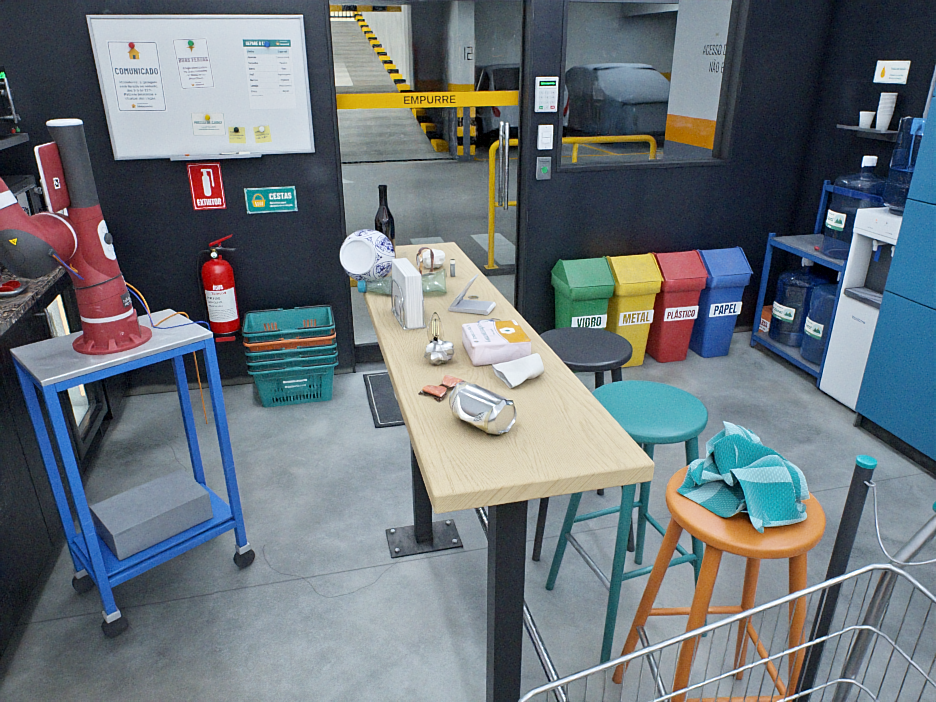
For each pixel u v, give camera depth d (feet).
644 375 12.358
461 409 3.739
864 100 11.536
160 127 10.176
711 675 6.381
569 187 12.117
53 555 7.962
